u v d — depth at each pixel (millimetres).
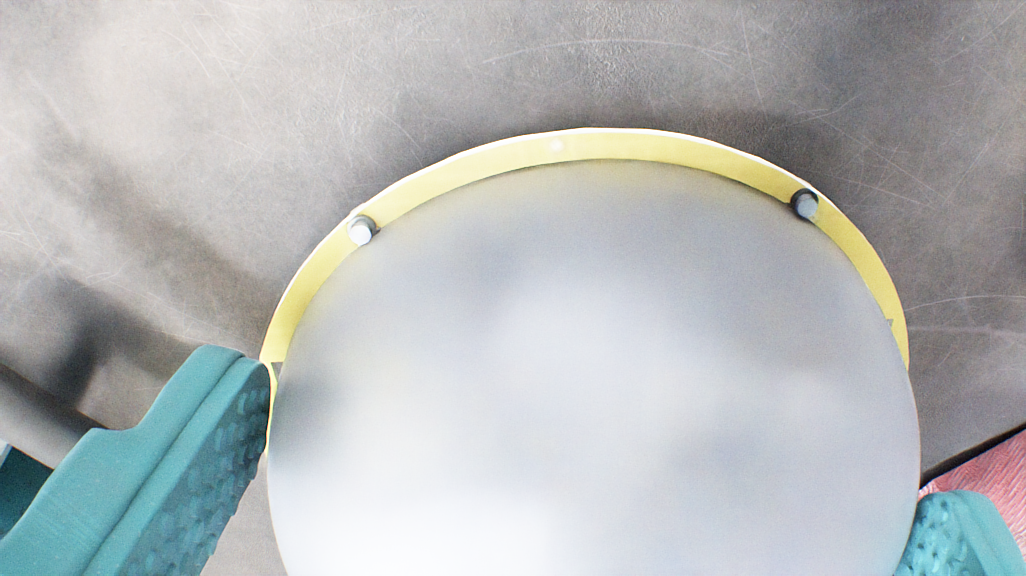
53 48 105
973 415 163
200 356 103
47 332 132
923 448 167
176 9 105
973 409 162
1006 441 165
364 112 117
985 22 116
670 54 116
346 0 108
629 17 113
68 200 119
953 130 126
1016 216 137
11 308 128
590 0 111
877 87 121
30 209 119
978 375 157
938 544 110
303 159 120
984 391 160
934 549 112
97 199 119
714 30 115
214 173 119
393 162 121
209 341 136
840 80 120
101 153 115
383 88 115
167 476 81
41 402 105
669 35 115
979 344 152
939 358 153
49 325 131
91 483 75
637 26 114
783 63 118
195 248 126
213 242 126
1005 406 163
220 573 171
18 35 103
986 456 165
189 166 118
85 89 109
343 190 123
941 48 118
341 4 108
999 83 122
